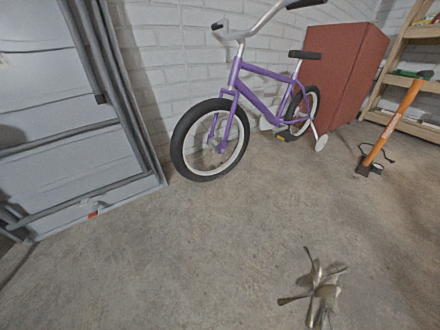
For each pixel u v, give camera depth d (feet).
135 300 1.127
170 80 2.072
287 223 1.743
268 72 1.855
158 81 1.988
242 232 1.665
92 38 1.058
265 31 2.467
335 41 2.547
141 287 1.211
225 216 1.840
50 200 1.427
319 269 1.312
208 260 1.423
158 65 1.878
